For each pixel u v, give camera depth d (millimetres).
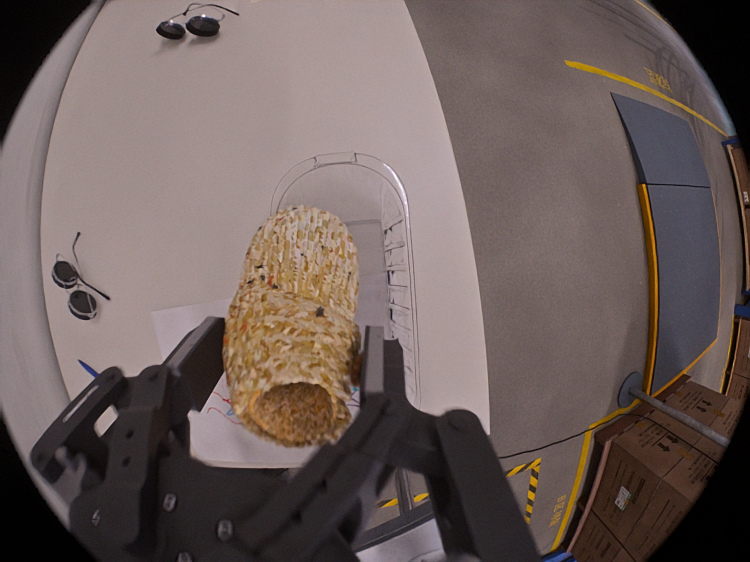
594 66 1061
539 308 1136
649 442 874
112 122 291
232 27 287
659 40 1018
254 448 324
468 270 315
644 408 1143
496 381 1152
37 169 269
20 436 145
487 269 1122
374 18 292
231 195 305
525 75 1068
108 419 321
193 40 286
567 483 1214
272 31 290
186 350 94
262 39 291
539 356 1150
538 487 1206
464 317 318
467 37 1051
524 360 1149
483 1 1031
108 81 283
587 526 1070
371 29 294
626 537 654
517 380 1155
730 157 1011
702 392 880
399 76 299
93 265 305
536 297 1133
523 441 1178
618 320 1152
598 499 1055
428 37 1051
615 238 1125
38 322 283
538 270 1126
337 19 291
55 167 290
